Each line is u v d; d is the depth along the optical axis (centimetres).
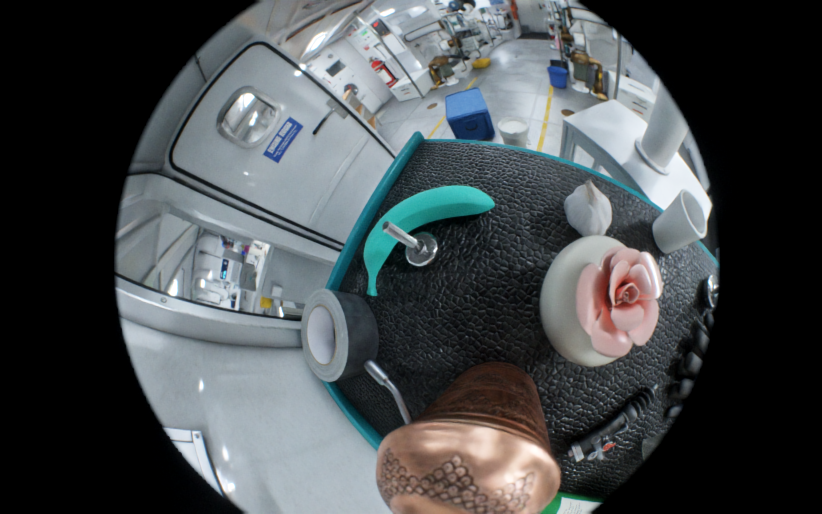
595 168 43.0
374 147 125.4
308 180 99.6
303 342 21.2
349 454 12.3
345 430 16.0
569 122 23.6
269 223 87.6
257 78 34.3
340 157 109.2
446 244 19.5
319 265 145.3
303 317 22.4
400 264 22.0
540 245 14.3
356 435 16.0
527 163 16.6
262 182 75.0
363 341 18.4
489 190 18.4
